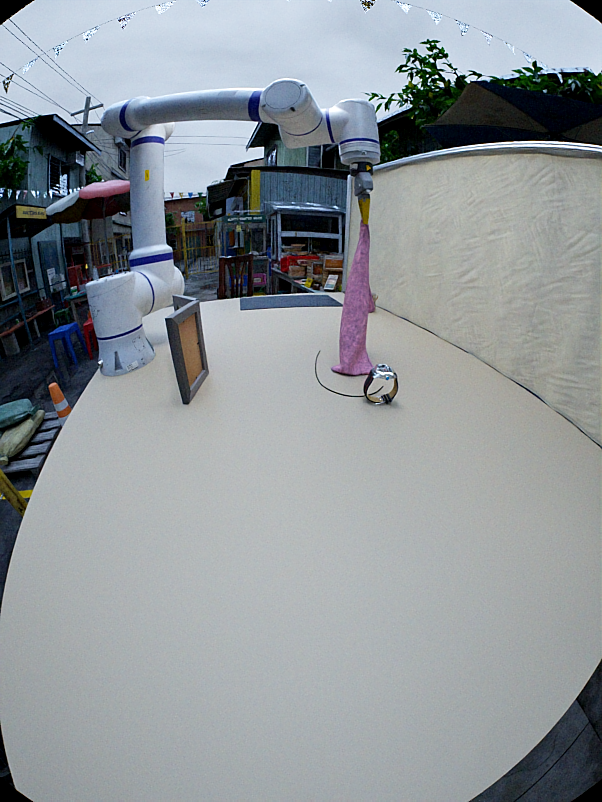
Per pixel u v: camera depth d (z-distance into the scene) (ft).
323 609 0.789
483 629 0.627
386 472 1.372
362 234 1.884
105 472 1.260
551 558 0.796
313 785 0.206
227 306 4.360
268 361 2.482
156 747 0.253
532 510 1.060
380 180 3.508
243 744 0.337
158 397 1.933
